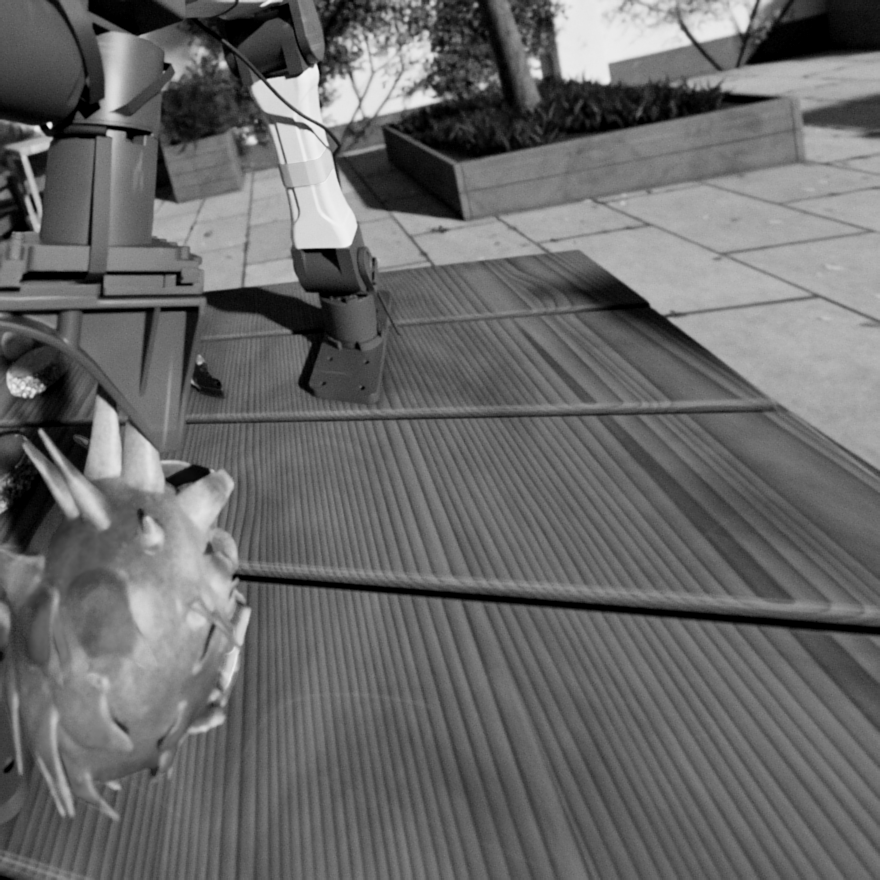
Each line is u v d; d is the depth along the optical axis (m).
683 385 0.385
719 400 0.365
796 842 0.182
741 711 0.216
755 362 1.187
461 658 0.258
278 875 0.205
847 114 2.467
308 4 0.447
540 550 0.298
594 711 0.227
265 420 0.473
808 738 0.204
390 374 0.482
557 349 0.457
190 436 0.470
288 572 0.326
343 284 0.488
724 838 0.186
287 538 0.346
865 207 1.677
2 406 0.604
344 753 0.235
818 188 1.870
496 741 0.226
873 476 0.291
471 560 0.302
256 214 3.366
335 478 0.383
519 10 3.940
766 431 0.333
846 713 0.208
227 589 0.190
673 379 0.393
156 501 0.209
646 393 0.386
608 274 0.550
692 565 0.271
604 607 0.270
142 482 0.215
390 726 0.240
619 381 0.404
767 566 0.262
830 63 3.367
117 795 0.241
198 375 0.540
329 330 0.539
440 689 0.248
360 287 0.483
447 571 0.300
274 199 3.610
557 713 0.229
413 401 0.440
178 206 4.142
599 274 0.554
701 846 0.186
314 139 0.464
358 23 4.220
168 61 4.674
